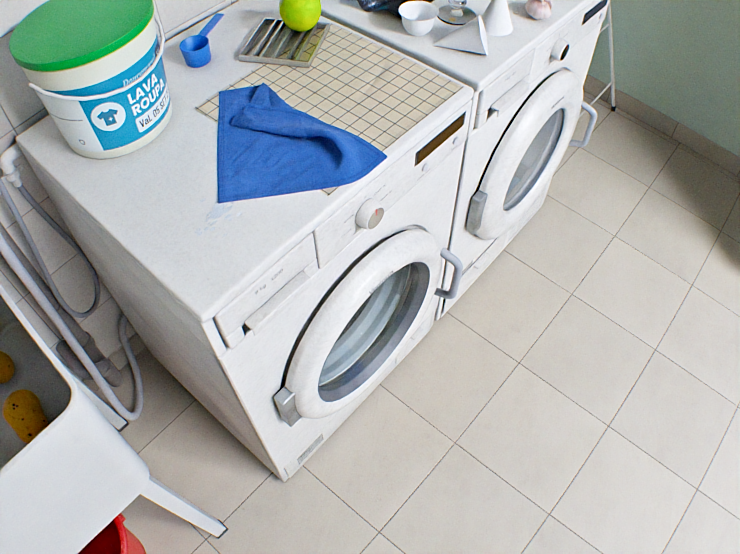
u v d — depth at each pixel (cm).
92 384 153.5
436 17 110.0
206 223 80.4
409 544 134.1
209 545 133.5
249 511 138.6
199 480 142.9
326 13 111.8
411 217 108.0
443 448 147.7
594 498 139.1
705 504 136.3
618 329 166.8
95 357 140.6
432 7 104.5
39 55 71.5
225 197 82.8
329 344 98.7
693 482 139.9
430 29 104.8
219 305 73.7
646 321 168.2
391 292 132.7
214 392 113.5
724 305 171.0
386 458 146.4
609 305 171.6
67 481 68.6
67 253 123.4
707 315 169.0
